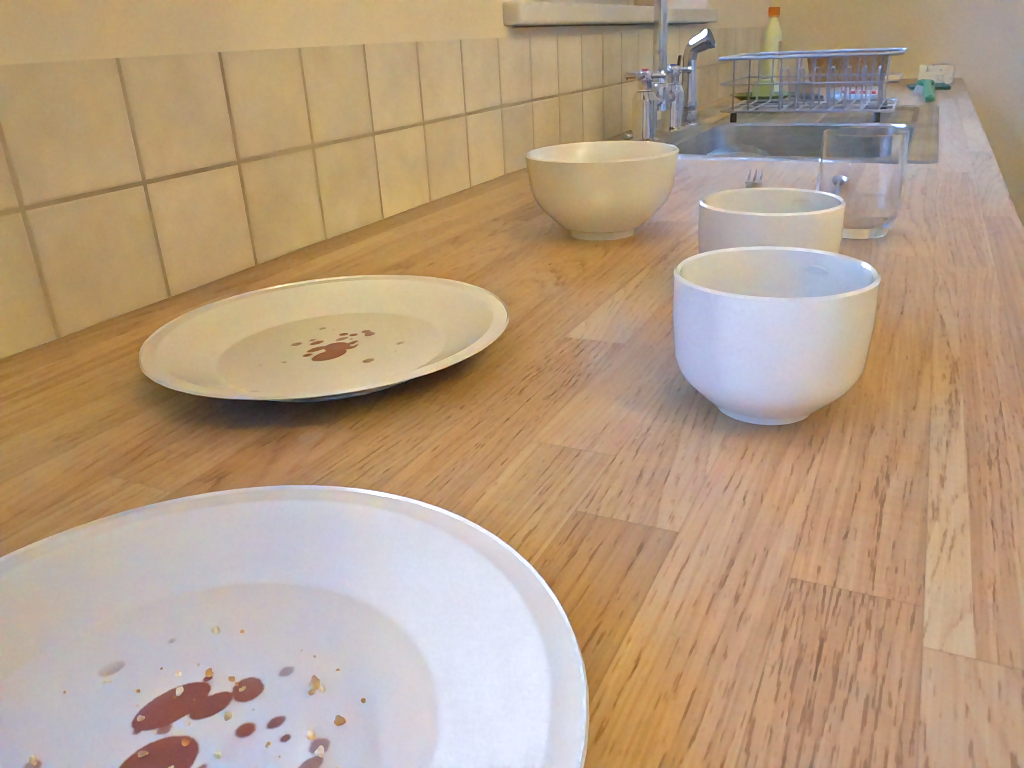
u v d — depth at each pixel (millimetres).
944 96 1954
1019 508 305
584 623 258
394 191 896
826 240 495
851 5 2622
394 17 855
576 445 371
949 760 202
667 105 1403
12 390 471
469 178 1041
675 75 1451
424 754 204
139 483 359
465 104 1007
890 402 396
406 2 870
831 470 338
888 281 579
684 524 307
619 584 276
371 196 859
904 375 425
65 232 552
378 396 435
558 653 215
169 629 254
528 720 198
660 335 500
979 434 360
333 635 248
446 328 506
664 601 266
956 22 2513
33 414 437
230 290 647
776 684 230
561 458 361
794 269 411
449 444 379
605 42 1401
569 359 470
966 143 1200
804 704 222
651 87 1326
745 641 247
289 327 528
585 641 251
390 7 846
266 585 273
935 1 2516
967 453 345
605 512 318
